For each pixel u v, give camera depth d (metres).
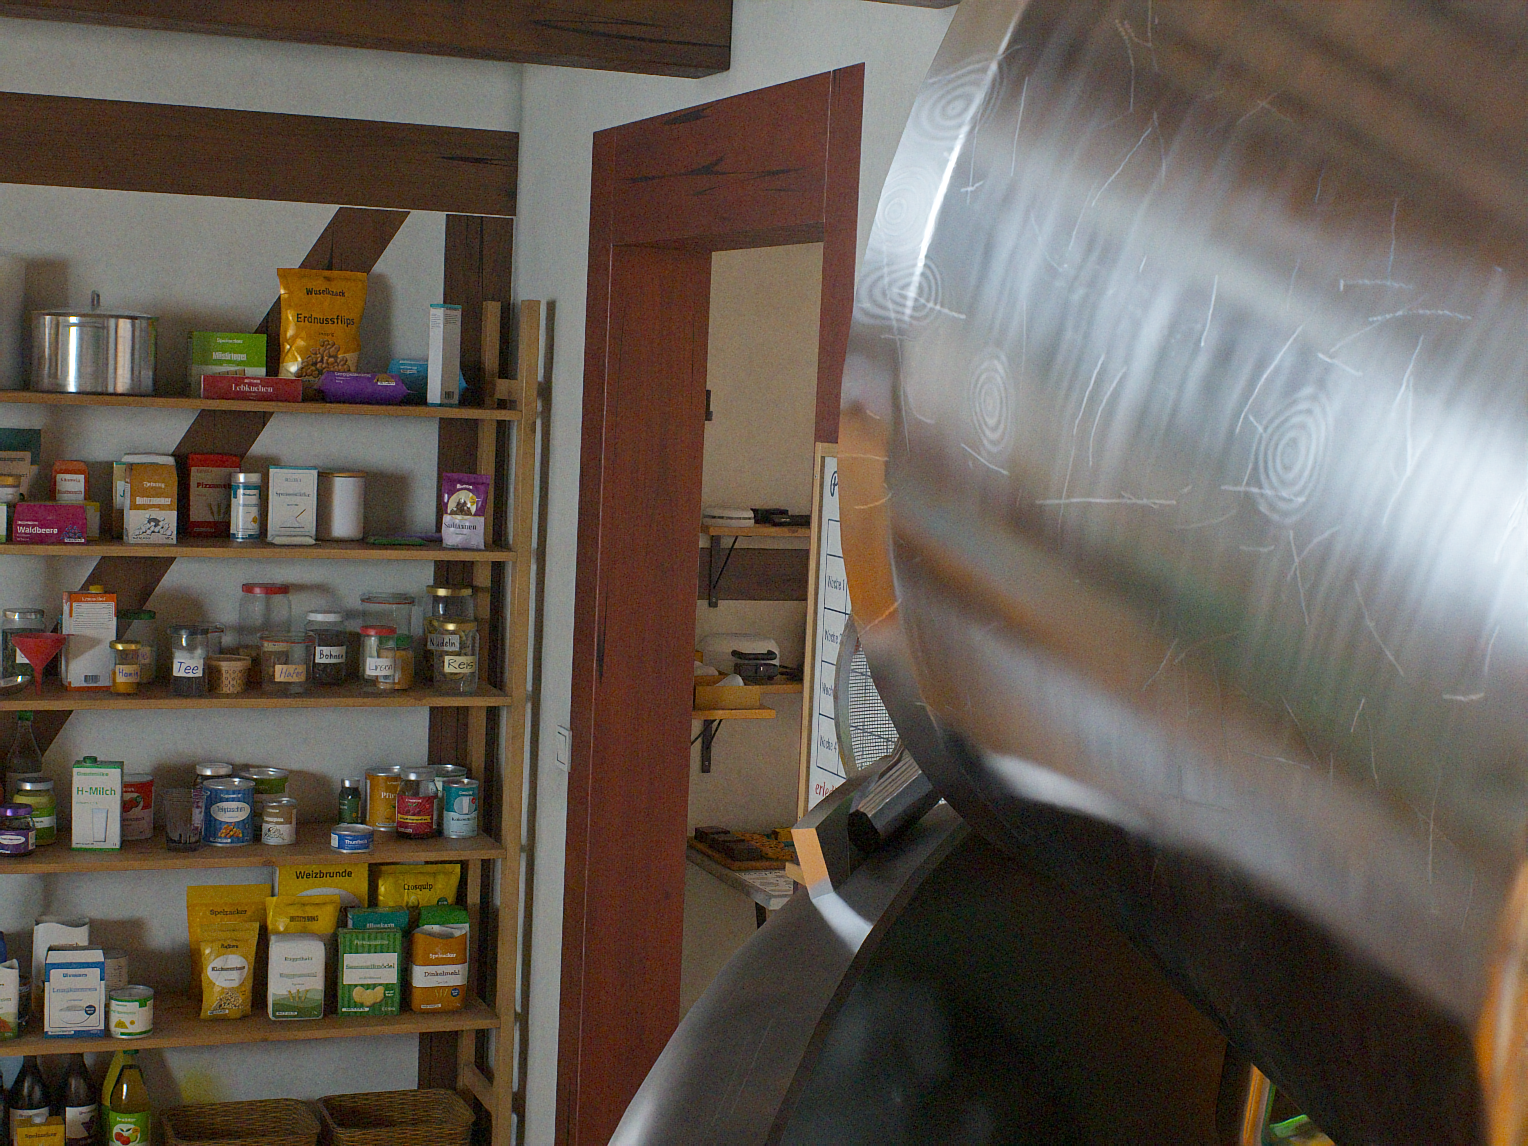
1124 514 0.234
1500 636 0.193
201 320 4.715
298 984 4.651
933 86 0.257
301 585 4.844
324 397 4.601
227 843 4.611
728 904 5.272
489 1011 4.794
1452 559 0.198
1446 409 0.199
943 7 3.042
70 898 4.732
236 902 4.791
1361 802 0.210
